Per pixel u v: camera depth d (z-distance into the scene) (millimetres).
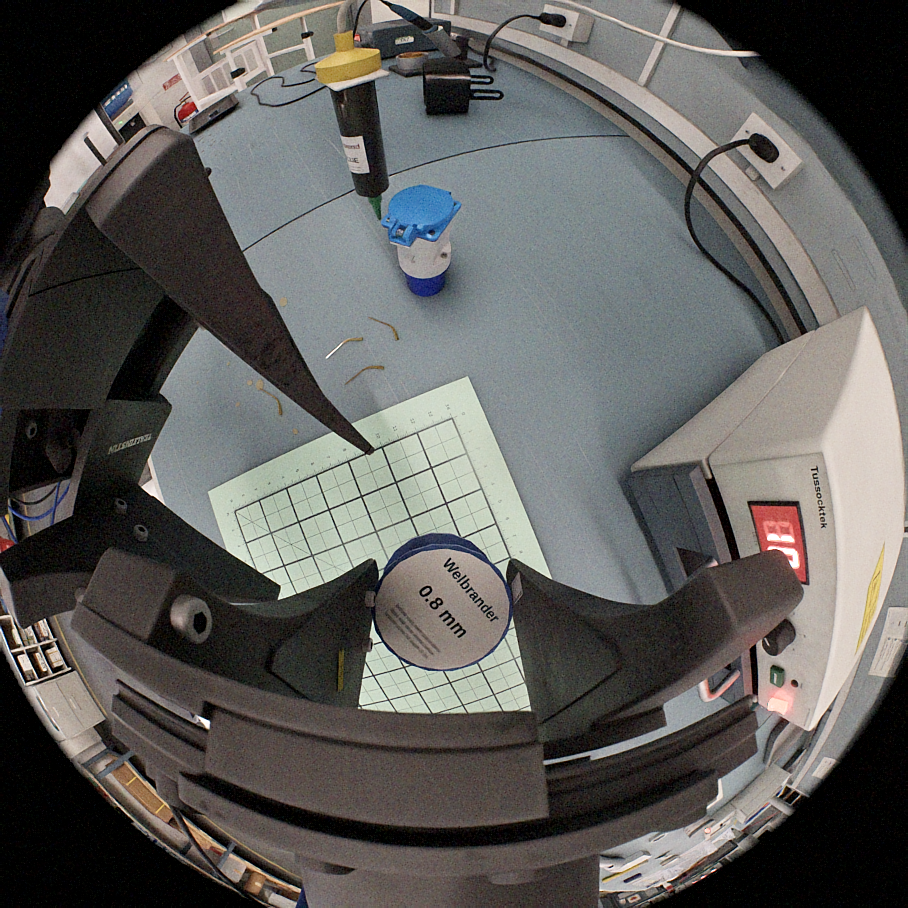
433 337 246
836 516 68
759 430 123
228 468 231
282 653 52
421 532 229
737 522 137
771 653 104
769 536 113
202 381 237
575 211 265
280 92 292
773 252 238
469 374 244
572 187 269
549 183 268
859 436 70
